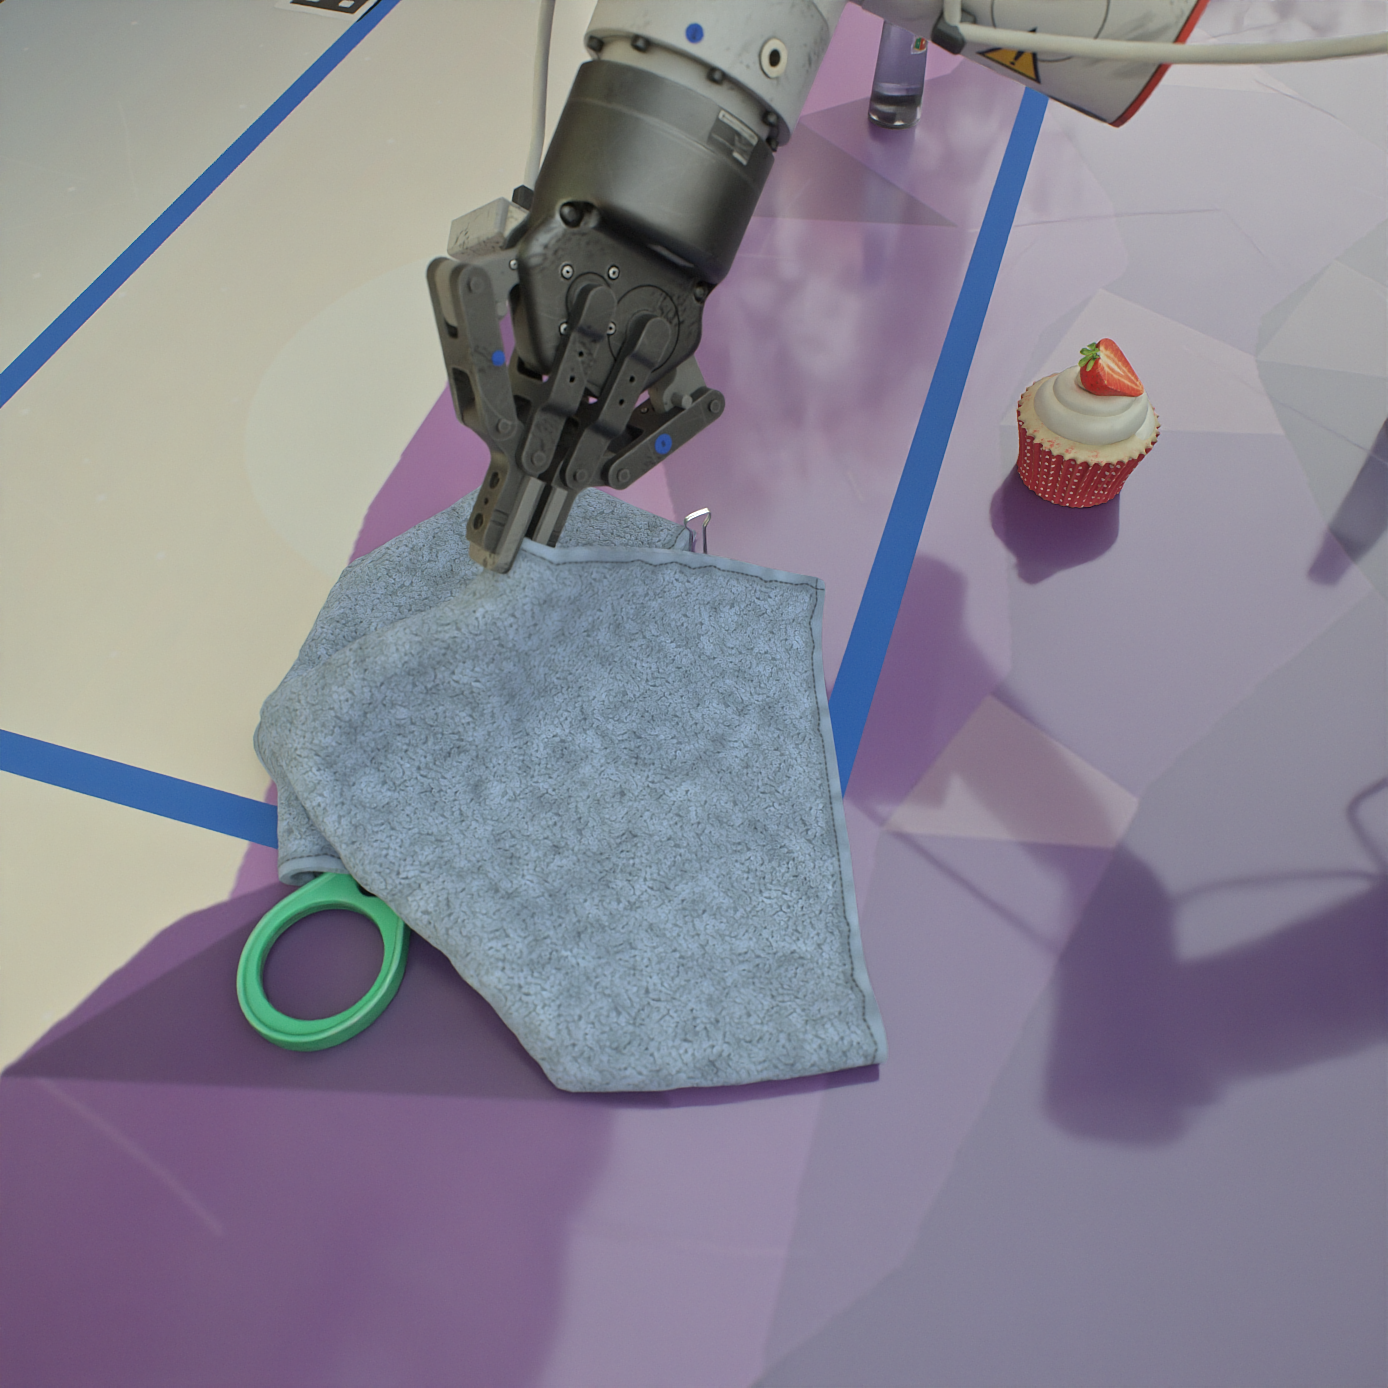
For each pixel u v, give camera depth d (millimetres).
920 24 409
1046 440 571
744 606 518
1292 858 481
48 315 697
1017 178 775
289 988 452
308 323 691
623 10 382
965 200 761
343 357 672
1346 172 777
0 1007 448
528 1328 383
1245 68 858
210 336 684
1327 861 480
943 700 529
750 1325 383
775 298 702
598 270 408
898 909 469
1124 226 743
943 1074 431
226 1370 377
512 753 477
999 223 745
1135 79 395
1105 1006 445
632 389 428
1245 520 593
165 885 477
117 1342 382
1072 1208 403
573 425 447
